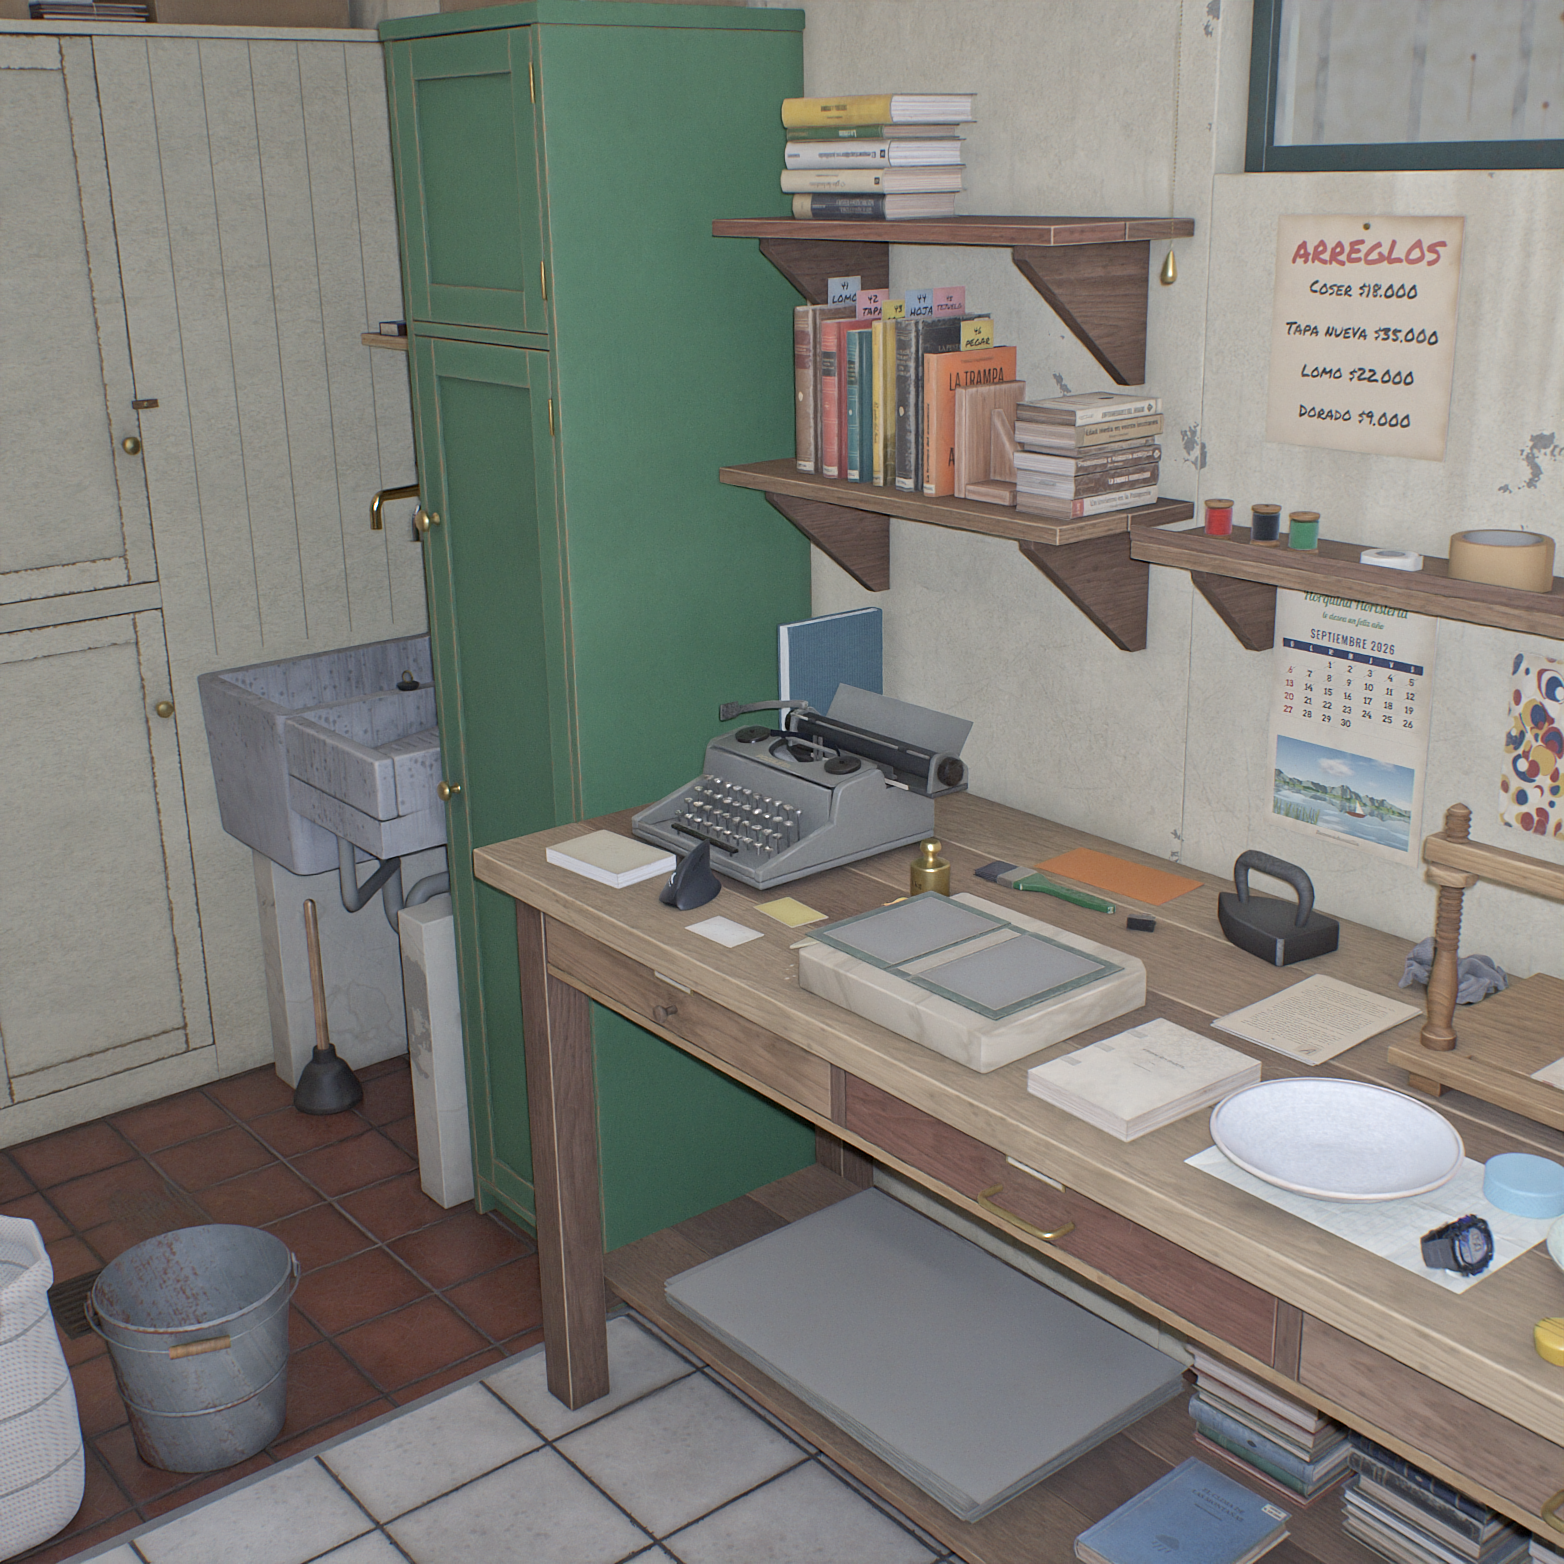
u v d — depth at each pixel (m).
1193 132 2.364
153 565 3.726
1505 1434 1.605
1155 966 2.294
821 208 2.628
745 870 2.548
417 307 3.013
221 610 3.834
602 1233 3.171
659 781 3.023
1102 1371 2.632
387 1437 2.916
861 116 2.517
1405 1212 1.755
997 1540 2.373
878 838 2.647
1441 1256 1.651
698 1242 3.035
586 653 2.879
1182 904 2.480
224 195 3.651
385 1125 3.859
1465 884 1.911
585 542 2.833
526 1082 3.290
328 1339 3.162
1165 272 2.035
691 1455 2.860
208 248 3.655
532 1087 2.842
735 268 2.892
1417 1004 2.179
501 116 2.730
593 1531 2.707
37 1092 3.821
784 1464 2.837
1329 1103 1.895
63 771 3.715
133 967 3.897
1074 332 2.427
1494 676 2.196
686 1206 3.269
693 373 2.887
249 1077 4.075
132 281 3.579
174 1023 3.983
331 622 3.992
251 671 3.820
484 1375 3.058
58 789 3.716
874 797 2.624
